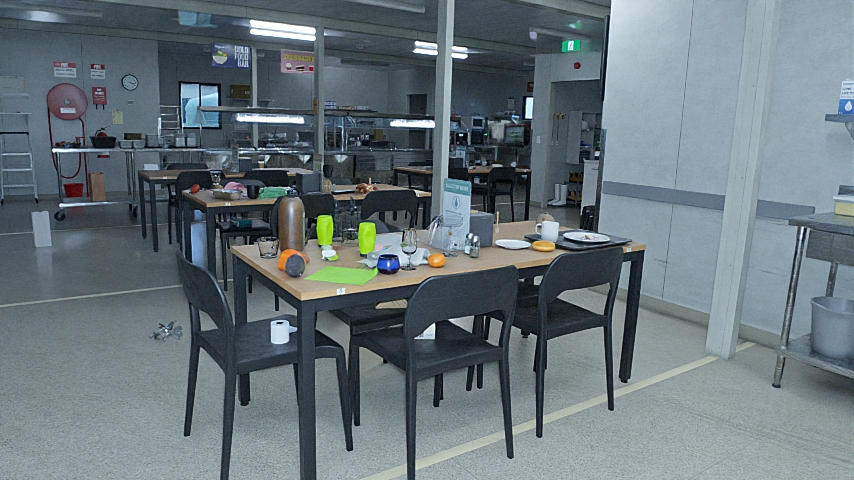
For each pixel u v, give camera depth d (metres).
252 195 3.968
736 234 3.185
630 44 4.174
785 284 3.403
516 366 3.129
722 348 3.308
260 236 4.134
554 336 2.419
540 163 9.612
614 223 4.435
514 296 2.133
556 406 2.681
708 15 3.659
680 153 3.918
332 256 2.299
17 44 8.170
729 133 3.618
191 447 2.224
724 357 3.301
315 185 4.492
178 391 2.687
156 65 9.288
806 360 2.793
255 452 2.213
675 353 3.380
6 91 8.194
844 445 2.369
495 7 6.708
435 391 2.617
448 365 2.045
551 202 10.033
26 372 2.799
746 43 3.045
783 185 3.367
